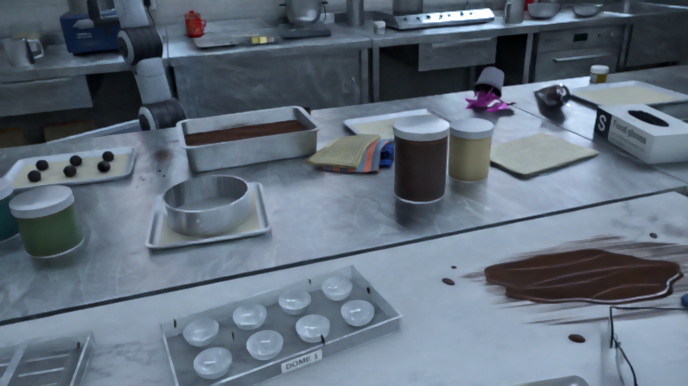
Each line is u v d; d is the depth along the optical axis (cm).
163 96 168.2
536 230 87.6
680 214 90.9
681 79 173.2
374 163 112.5
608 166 110.6
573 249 81.9
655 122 114.4
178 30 300.3
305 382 59.0
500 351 62.3
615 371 58.8
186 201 99.8
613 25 309.2
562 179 105.5
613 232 86.2
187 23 286.7
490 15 300.5
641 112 119.8
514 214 92.9
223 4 303.7
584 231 86.8
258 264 81.2
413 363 61.0
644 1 377.9
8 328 69.3
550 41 300.6
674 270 75.6
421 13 293.6
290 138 118.2
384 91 356.6
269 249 85.1
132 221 95.5
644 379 57.6
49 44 283.7
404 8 298.2
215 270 80.1
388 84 355.4
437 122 96.8
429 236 87.4
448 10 301.7
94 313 71.5
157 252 85.4
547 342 63.4
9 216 90.5
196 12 288.7
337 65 273.2
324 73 272.8
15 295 76.0
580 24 300.8
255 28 312.6
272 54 255.1
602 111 125.7
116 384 59.7
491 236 86.4
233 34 296.8
